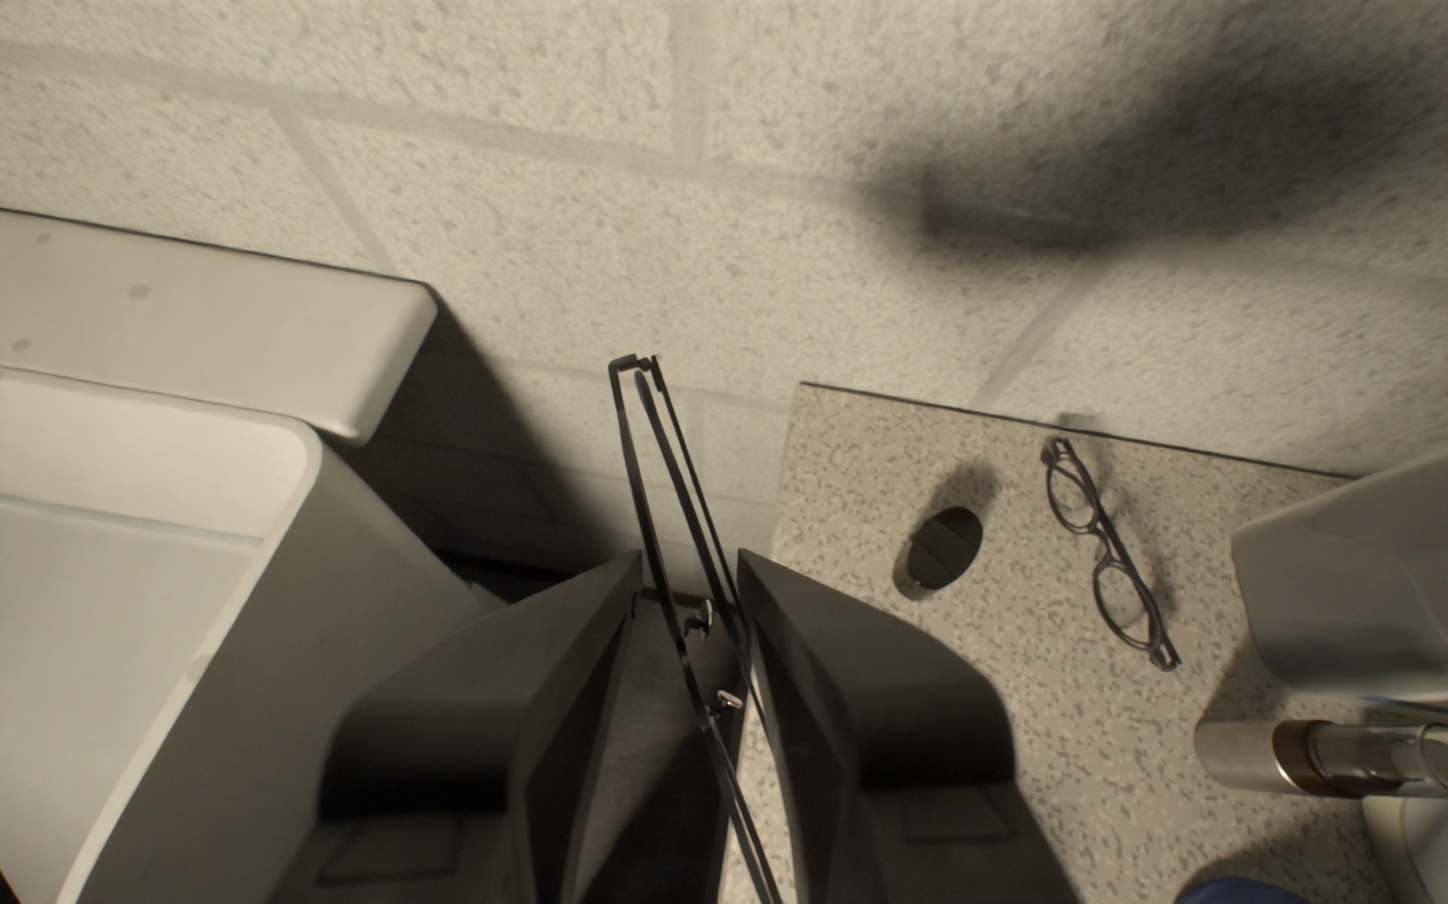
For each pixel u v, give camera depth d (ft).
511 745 0.206
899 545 1.179
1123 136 0.759
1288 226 0.835
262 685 1.000
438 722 0.209
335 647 1.183
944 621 1.114
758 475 1.870
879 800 0.214
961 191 0.866
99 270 1.193
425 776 0.201
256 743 1.017
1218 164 0.773
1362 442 1.239
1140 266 0.932
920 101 0.760
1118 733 1.043
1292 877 0.962
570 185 0.971
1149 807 0.992
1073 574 1.176
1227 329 1.020
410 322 1.213
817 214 0.944
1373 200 0.785
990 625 1.116
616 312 1.251
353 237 1.171
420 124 0.912
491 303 1.292
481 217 1.067
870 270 1.032
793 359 1.299
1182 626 1.143
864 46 0.713
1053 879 0.192
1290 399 1.155
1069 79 0.710
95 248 1.218
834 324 1.174
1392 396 1.105
